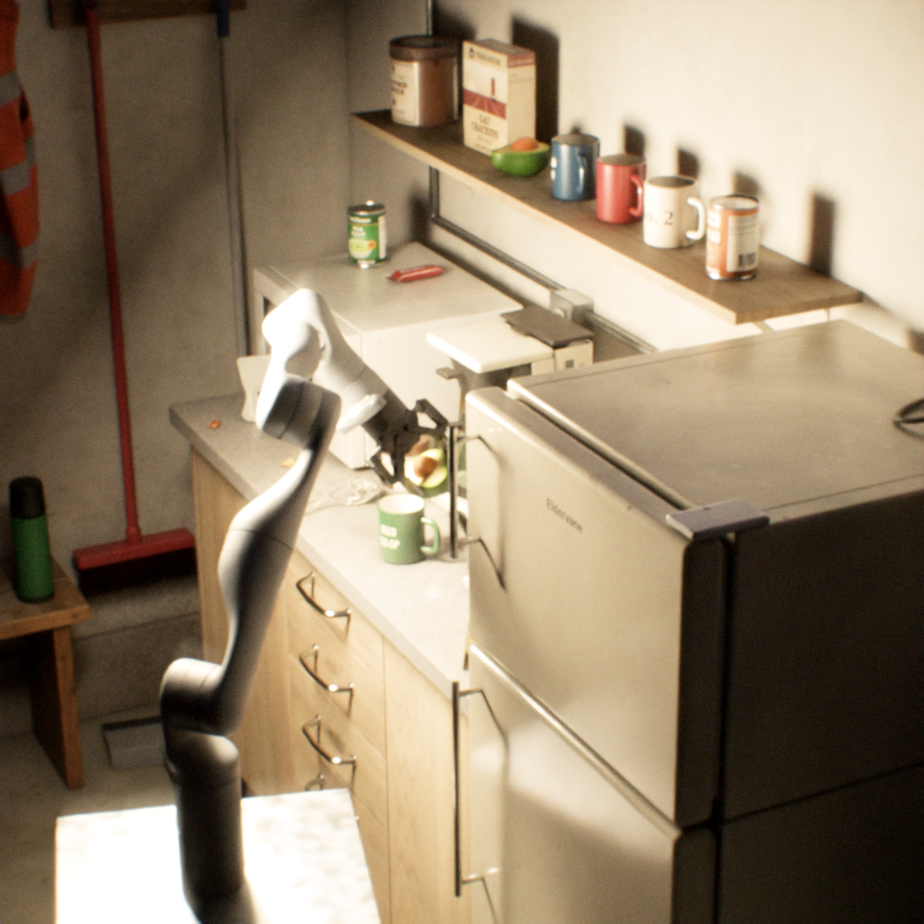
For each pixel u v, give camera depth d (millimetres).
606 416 2675
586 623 2578
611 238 3345
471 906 3371
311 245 4777
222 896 2917
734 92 3301
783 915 2591
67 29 4361
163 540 4762
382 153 4572
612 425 2647
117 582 4746
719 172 3382
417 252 4236
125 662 4906
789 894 2583
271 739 4152
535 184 3642
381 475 3313
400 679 3470
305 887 2935
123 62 4437
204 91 4539
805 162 3164
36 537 4417
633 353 3740
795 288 3105
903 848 2645
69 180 4474
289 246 4754
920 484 2467
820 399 2721
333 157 4726
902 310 3016
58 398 4633
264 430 2947
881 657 2514
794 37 3132
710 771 2455
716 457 2548
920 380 2780
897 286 3016
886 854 2635
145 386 4715
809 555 2407
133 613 4900
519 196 3574
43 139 4418
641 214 3379
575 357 3615
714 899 2548
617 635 2510
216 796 2857
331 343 3230
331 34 4623
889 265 3024
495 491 2746
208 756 2857
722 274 3142
